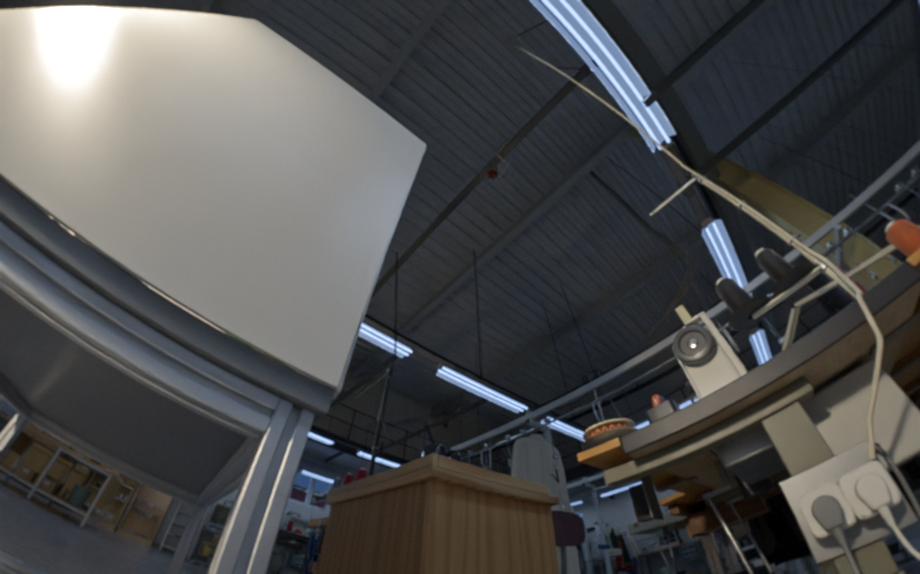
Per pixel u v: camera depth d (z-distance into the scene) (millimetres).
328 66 4760
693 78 4426
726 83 4358
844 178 4980
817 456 293
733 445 474
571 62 4626
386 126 975
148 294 232
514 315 8375
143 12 437
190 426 379
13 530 937
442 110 5248
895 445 235
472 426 12364
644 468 513
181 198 307
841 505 215
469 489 640
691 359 627
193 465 554
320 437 5715
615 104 4954
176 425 388
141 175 280
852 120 4132
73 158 222
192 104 404
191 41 503
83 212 211
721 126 4879
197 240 295
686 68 1670
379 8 4219
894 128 3886
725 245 2640
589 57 1772
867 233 2439
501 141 5557
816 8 3063
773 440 361
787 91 4166
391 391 10873
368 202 595
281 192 439
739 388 412
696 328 653
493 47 4567
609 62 1770
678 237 6576
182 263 269
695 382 615
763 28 3587
